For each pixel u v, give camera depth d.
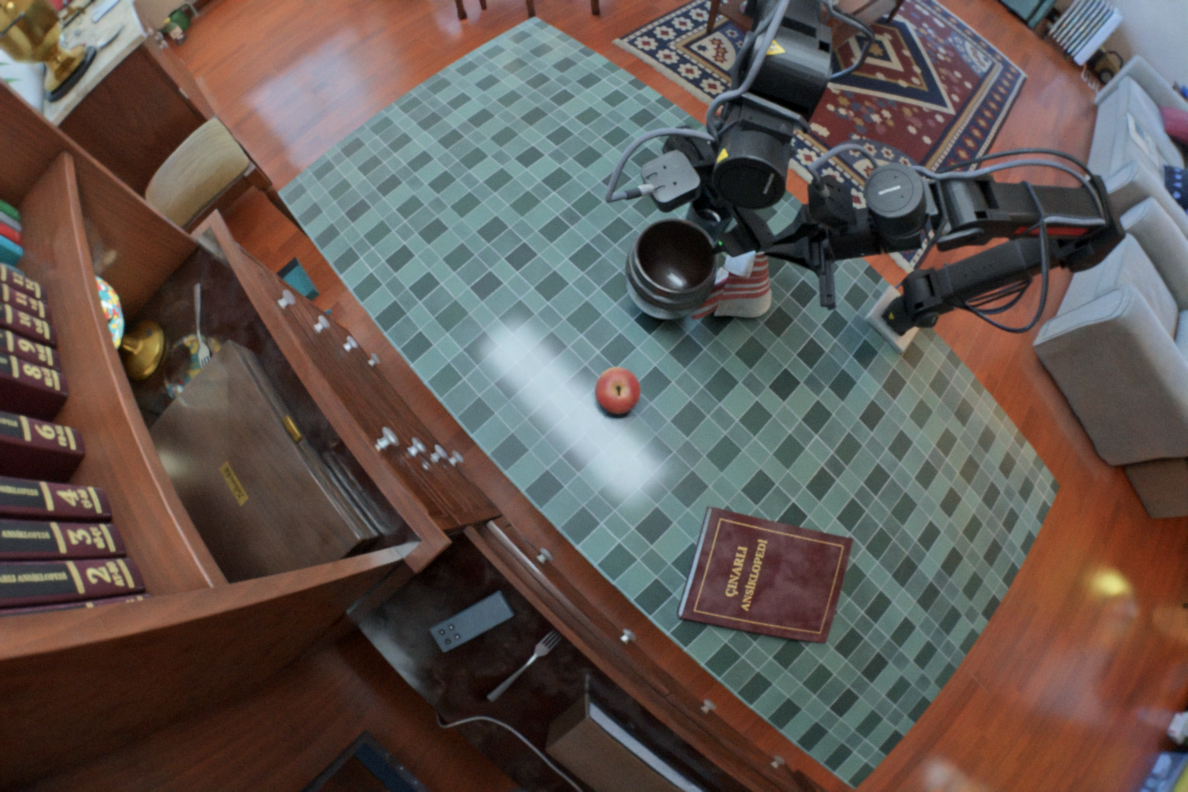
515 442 0.710
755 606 0.612
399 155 0.858
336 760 0.384
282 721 0.481
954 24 2.113
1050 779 0.968
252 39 1.989
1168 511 1.151
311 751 0.474
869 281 0.792
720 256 0.799
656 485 0.694
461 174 0.843
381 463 0.656
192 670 0.275
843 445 0.710
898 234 0.429
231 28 2.044
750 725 1.162
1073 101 2.026
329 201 0.830
